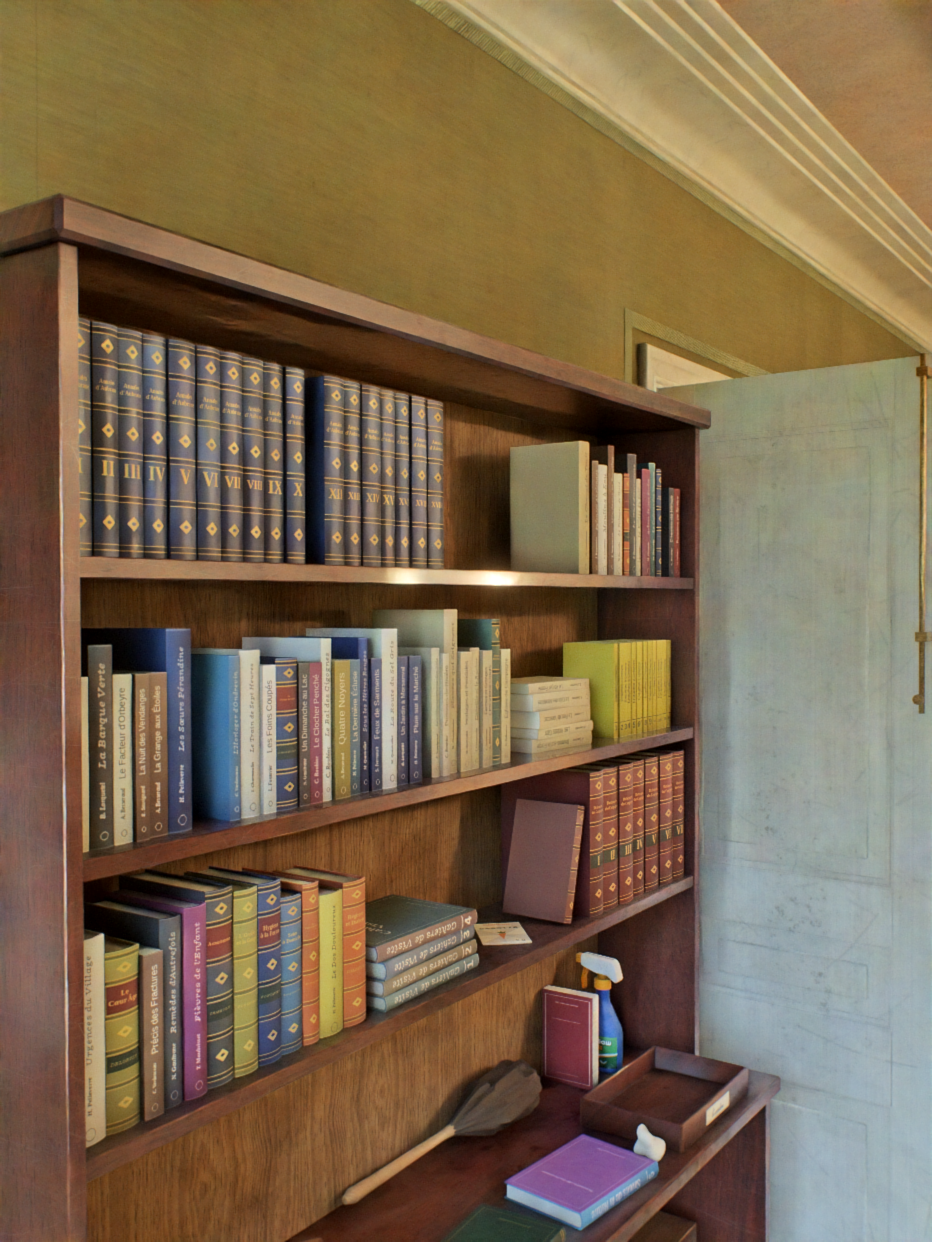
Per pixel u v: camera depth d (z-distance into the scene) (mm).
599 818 2053
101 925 1320
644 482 2208
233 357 1337
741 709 2640
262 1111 1657
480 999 2110
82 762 1181
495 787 2145
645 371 2662
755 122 2762
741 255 3181
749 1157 2291
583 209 2458
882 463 2449
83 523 1173
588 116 2468
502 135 2200
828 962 2529
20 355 1149
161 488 1256
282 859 1686
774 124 2776
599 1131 2049
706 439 2680
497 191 2188
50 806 1134
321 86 1784
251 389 1364
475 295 2131
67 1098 1128
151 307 1365
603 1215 1768
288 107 1725
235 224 1640
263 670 1390
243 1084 1336
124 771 1225
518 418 2201
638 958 2421
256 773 1383
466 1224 1696
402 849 1918
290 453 1418
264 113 1685
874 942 2464
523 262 2265
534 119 2294
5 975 1182
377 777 1568
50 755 1133
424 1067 1973
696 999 2357
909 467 2404
